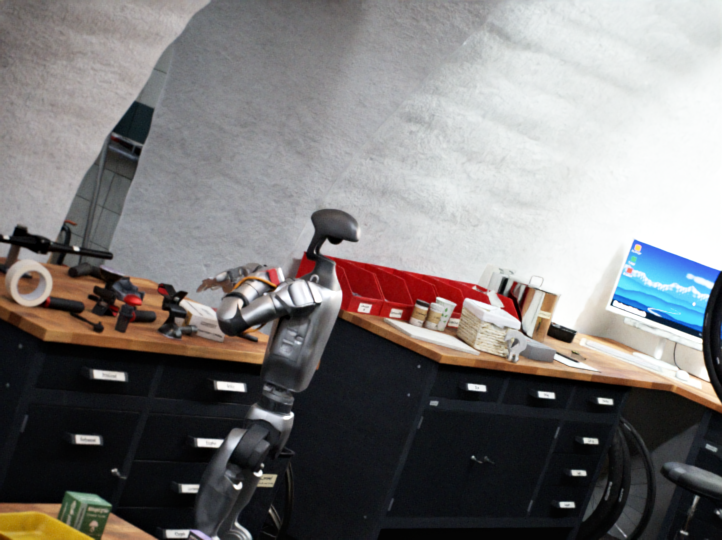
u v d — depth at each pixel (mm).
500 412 7706
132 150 8208
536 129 8143
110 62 6206
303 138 7494
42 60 6009
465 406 7480
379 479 7279
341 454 7368
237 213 7621
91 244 8474
